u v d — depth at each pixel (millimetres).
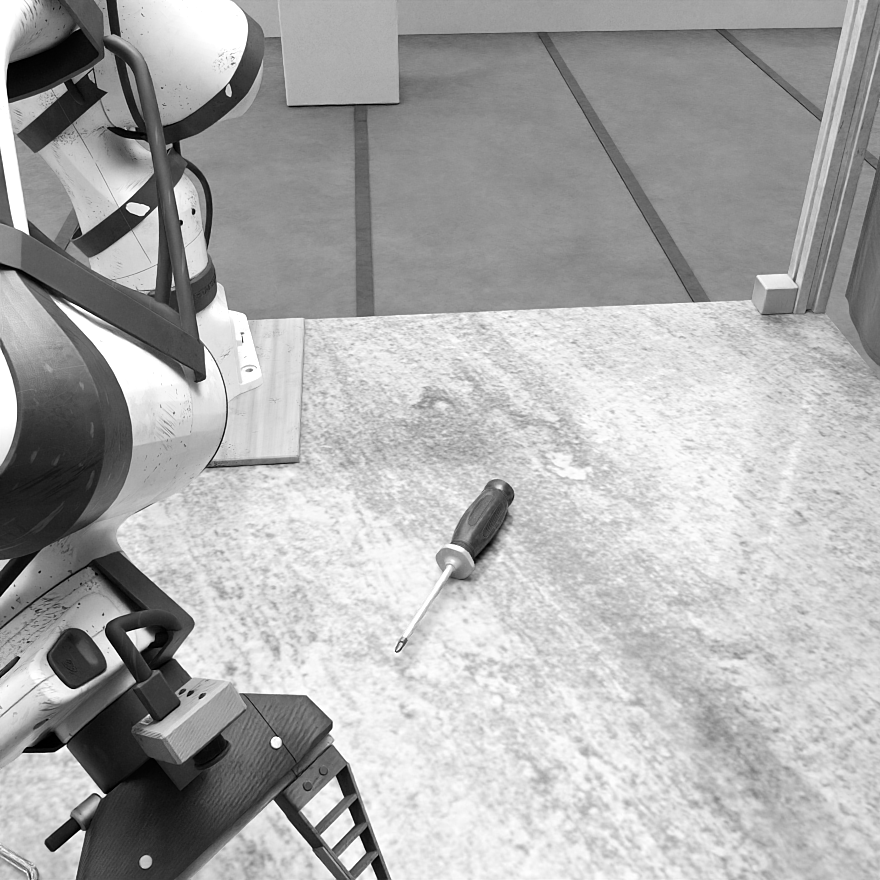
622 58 5063
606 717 721
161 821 445
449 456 973
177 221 455
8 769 685
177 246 454
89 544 462
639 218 3466
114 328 407
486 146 4037
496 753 696
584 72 4865
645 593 823
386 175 3785
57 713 401
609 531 885
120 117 847
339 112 4378
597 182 3730
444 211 3513
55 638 413
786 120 4300
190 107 838
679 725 716
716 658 766
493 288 3046
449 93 4596
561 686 744
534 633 787
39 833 646
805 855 634
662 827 650
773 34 5450
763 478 946
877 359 1109
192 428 448
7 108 382
